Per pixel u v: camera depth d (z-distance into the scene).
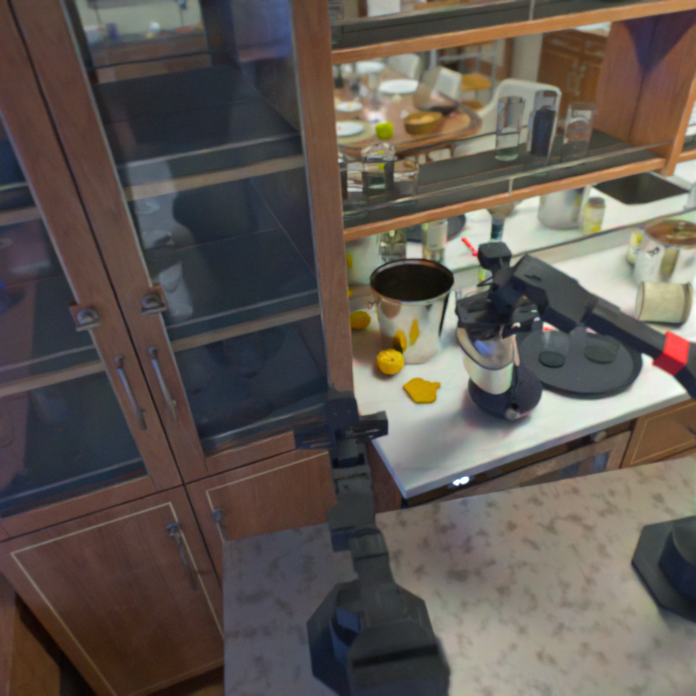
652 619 0.971
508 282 0.848
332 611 0.932
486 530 1.123
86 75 0.758
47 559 1.220
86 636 1.410
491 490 1.329
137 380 1.046
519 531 1.116
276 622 1.007
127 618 1.426
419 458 1.236
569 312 0.814
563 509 1.149
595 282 1.716
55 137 0.784
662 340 0.818
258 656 0.963
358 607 0.845
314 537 1.134
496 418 1.313
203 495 1.273
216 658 1.674
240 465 1.260
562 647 0.945
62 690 1.422
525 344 1.505
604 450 1.405
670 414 1.417
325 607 1.013
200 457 1.206
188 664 1.640
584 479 1.202
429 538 1.117
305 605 1.027
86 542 1.231
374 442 1.304
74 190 0.829
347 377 1.222
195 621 1.533
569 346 1.487
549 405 1.334
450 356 1.493
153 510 1.246
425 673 0.583
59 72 0.744
